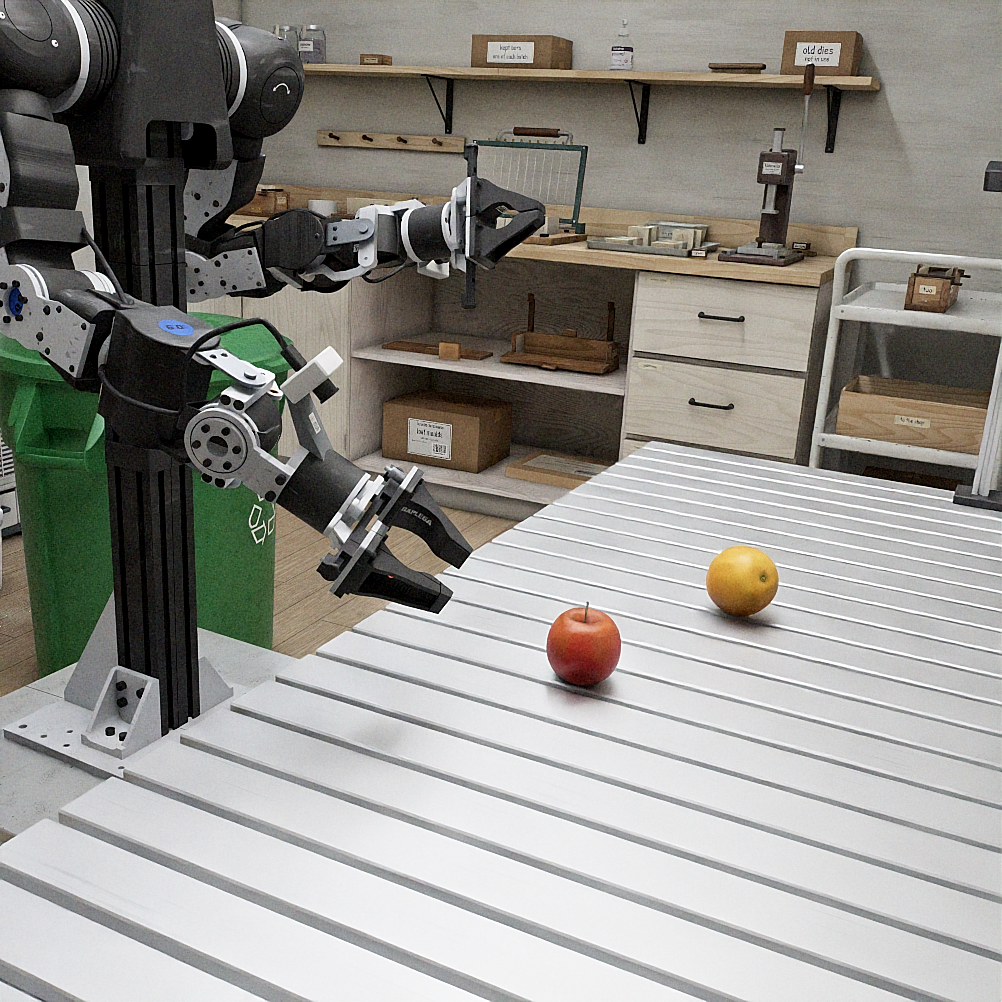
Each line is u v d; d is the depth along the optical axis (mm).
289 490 787
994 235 3179
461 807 704
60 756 1159
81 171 3473
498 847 669
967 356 3291
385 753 763
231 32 1088
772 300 2902
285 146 4091
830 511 1357
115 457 1122
